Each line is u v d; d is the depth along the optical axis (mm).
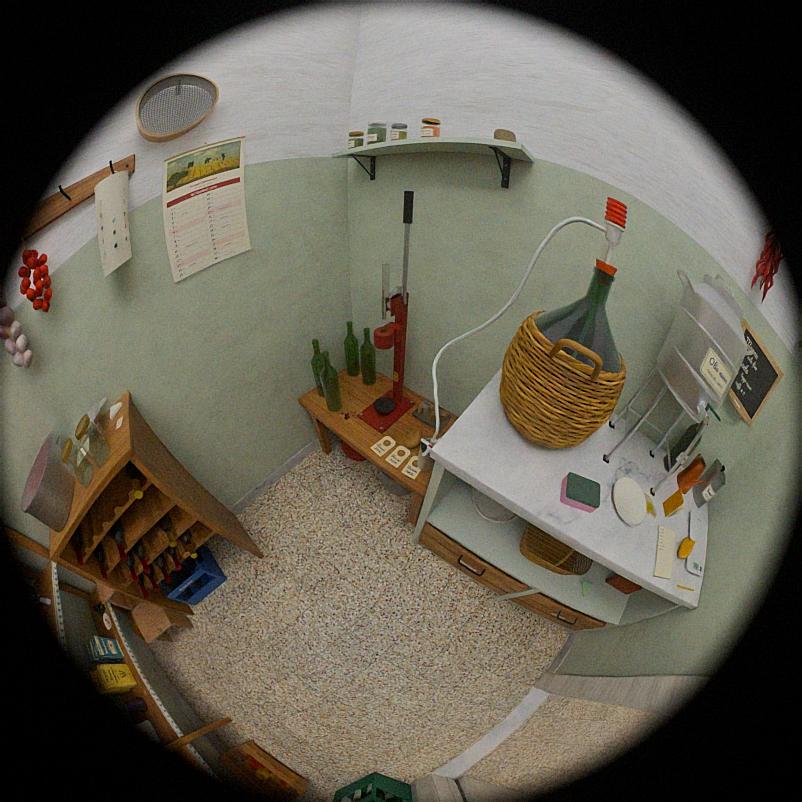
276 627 794
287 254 795
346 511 1277
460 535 812
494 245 634
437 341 1005
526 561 727
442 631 848
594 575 635
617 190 268
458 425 588
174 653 405
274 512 1232
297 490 1340
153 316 495
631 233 326
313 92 301
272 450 1248
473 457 528
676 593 180
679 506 317
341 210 843
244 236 616
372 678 659
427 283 873
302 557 1079
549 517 425
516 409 507
